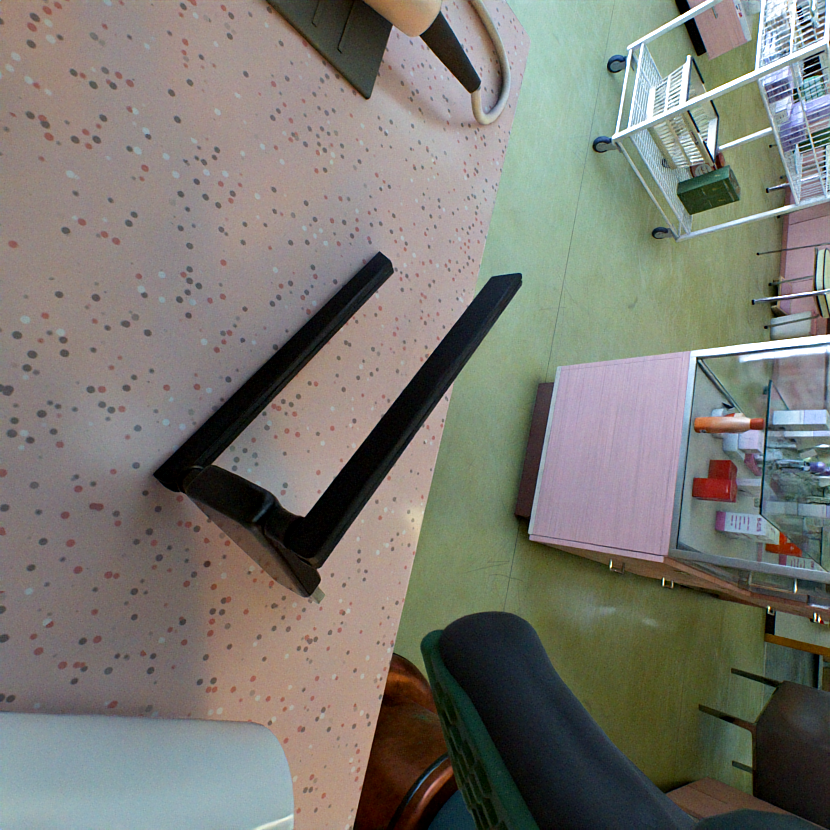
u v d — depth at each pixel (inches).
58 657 5.72
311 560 5.15
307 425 7.99
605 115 87.40
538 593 71.62
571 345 78.65
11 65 5.48
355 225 8.68
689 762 112.70
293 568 6.35
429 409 6.36
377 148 9.04
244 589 7.25
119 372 6.17
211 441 6.49
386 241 9.16
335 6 8.30
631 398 60.47
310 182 8.07
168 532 6.54
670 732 105.16
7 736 4.22
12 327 5.47
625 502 56.87
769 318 168.81
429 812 30.55
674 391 57.06
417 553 55.29
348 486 5.61
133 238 6.29
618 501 57.47
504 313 66.70
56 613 5.71
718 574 60.71
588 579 81.67
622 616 90.11
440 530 57.85
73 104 5.87
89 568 5.94
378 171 9.05
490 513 64.24
